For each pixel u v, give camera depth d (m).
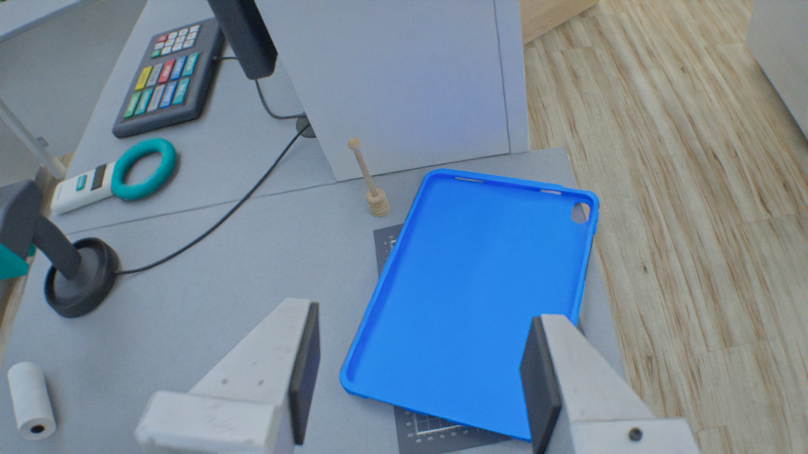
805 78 1.258
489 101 0.550
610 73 1.698
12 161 1.765
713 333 1.165
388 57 0.502
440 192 0.592
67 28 1.495
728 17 1.759
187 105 0.755
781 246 1.239
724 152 1.436
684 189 1.398
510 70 0.519
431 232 0.563
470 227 0.557
